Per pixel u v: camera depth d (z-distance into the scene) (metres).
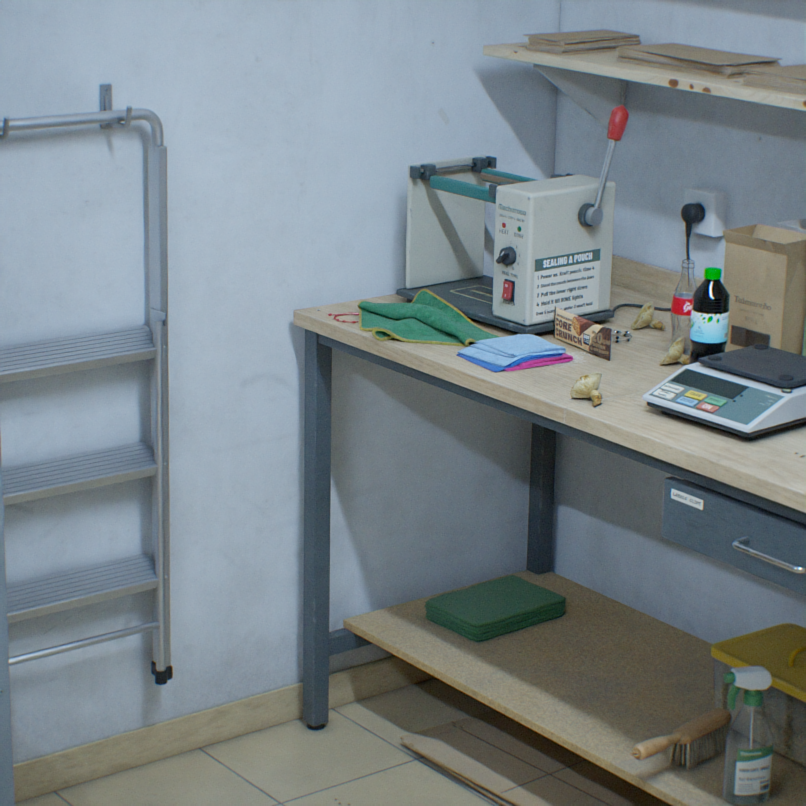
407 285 4.204
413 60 4.207
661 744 3.673
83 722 4.106
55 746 4.080
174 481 4.100
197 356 4.063
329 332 4.049
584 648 4.264
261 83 4.002
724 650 3.892
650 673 4.151
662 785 3.690
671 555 4.400
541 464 4.582
